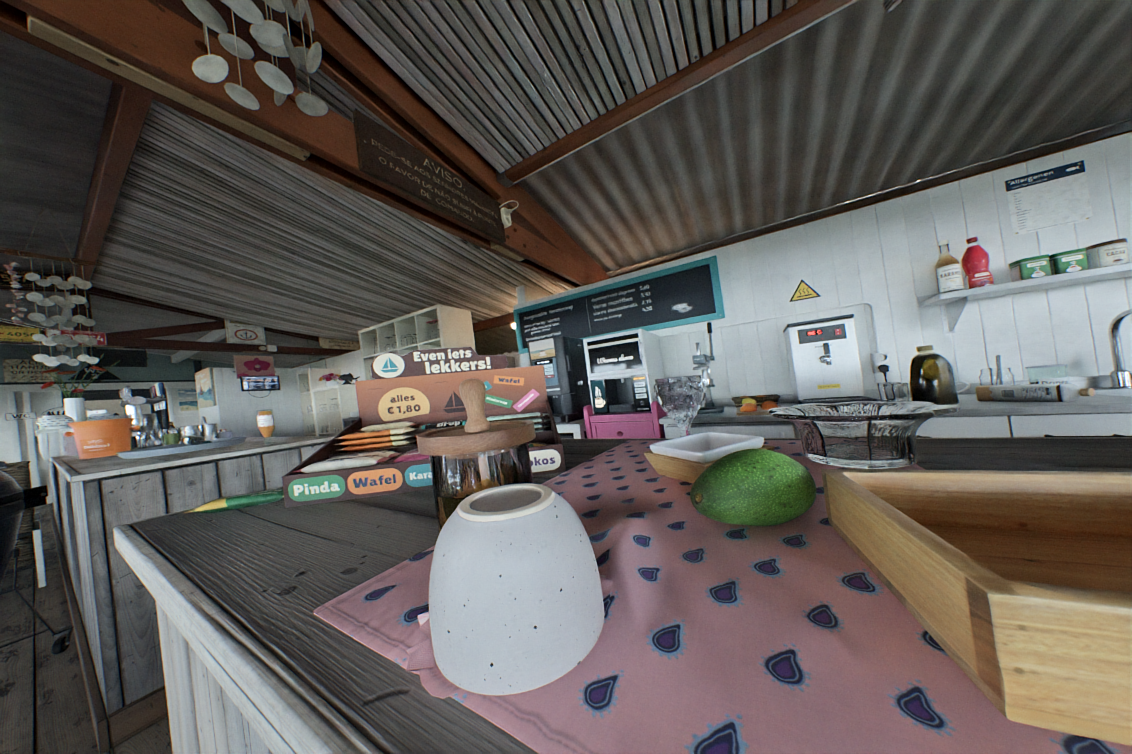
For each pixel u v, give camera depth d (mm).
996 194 1439
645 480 399
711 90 1445
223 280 2834
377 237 2227
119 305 3714
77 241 2495
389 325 3497
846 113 1554
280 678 151
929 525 212
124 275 2765
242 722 243
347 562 260
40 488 1479
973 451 394
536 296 3094
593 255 2789
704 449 437
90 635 1242
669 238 2567
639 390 1848
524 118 1434
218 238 2243
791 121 1610
